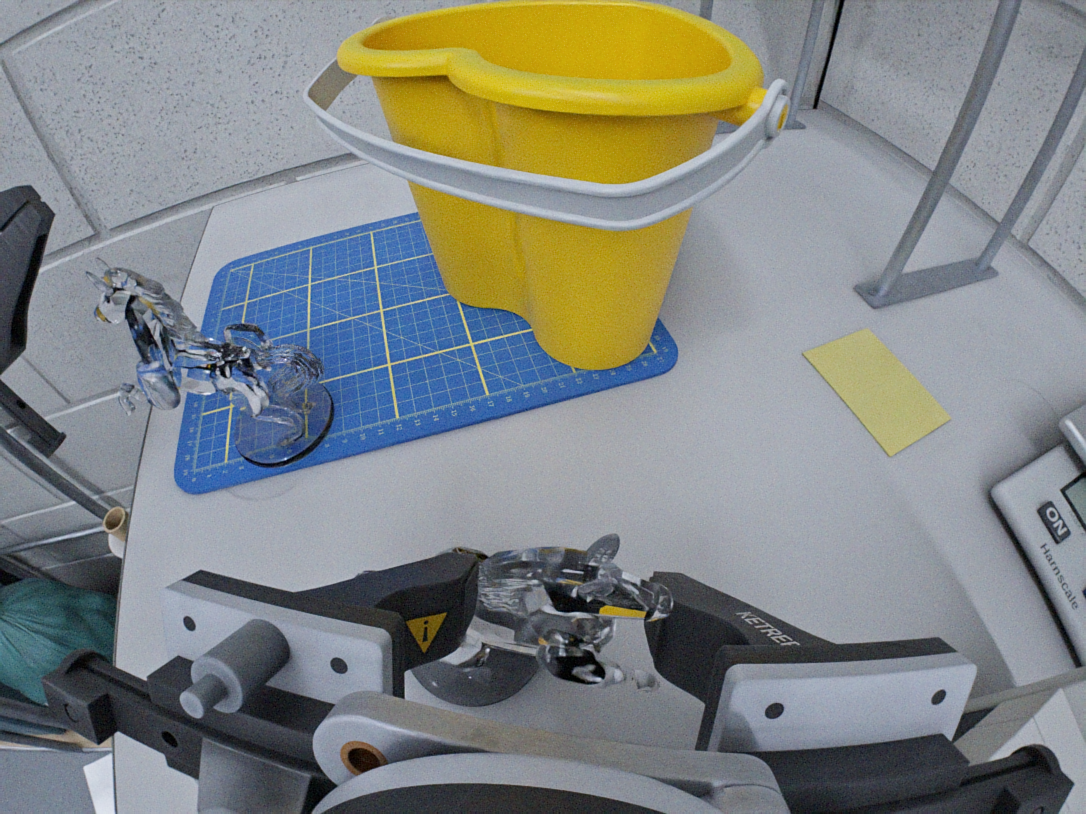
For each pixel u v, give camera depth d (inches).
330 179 17.61
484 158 8.23
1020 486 7.34
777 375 10.37
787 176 16.15
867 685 2.17
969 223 14.39
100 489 29.08
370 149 7.17
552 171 6.62
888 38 15.77
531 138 6.35
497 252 10.22
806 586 7.47
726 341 11.10
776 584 7.56
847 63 18.54
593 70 10.18
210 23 12.96
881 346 10.68
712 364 10.68
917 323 11.18
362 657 2.55
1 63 10.52
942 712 2.09
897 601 7.05
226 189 17.95
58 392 22.12
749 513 8.43
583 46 9.80
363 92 16.68
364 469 9.53
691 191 5.37
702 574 7.82
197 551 8.51
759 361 10.66
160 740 2.38
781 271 12.65
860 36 17.13
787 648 2.56
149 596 7.91
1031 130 11.36
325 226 15.38
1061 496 6.91
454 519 8.77
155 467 9.78
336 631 2.60
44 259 16.80
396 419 10.08
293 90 15.79
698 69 7.82
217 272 14.08
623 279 8.16
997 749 3.27
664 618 4.40
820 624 7.03
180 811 5.55
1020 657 5.90
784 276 12.51
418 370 10.89
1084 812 2.35
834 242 13.49
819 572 7.59
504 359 10.94
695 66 7.92
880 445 9.01
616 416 9.97
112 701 2.43
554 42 9.79
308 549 8.51
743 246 13.41
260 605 2.77
